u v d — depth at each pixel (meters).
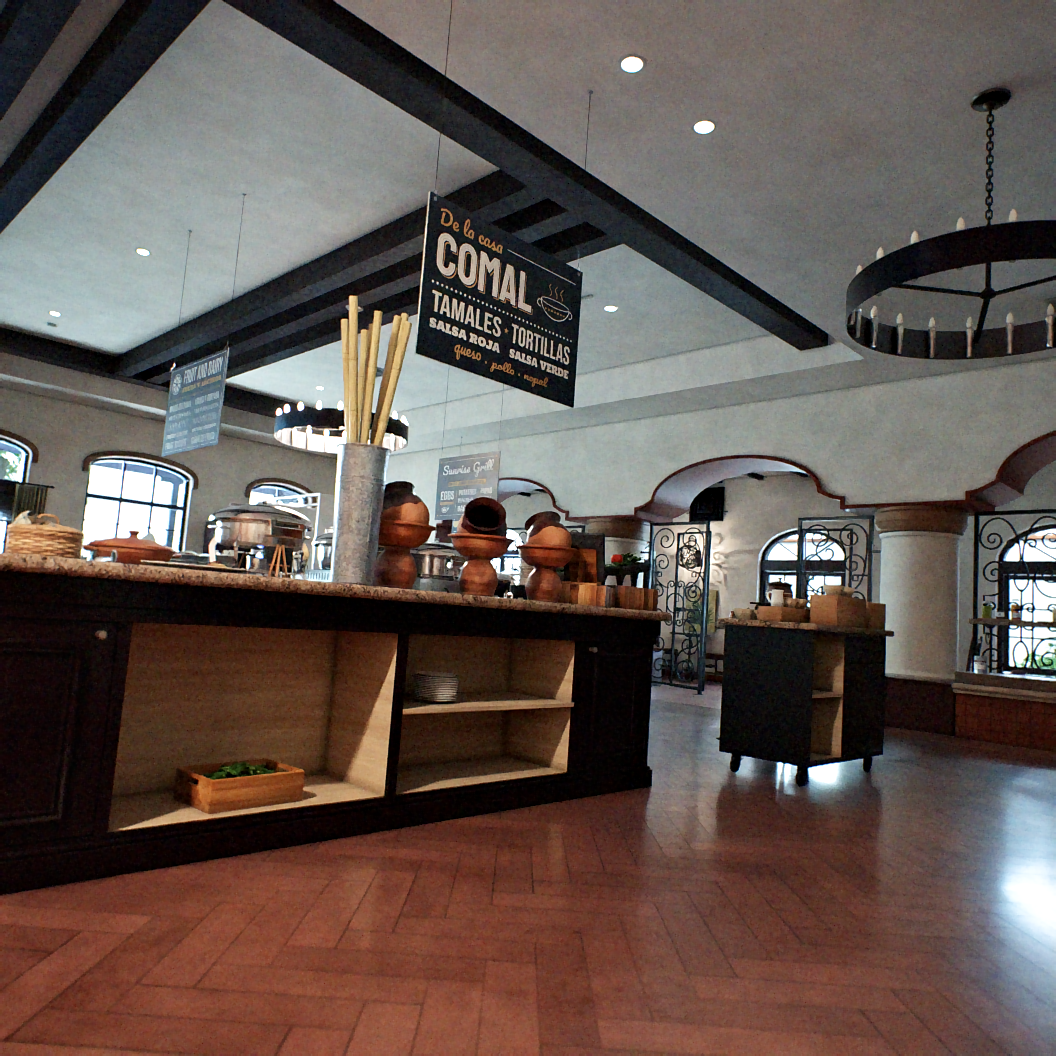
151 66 4.597
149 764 2.928
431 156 5.735
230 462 14.115
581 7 3.634
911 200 5.027
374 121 5.367
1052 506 9.990
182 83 5.111
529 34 3.827
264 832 2.726
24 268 8.353
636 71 4.020
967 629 10.488
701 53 3.871
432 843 2.952
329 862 2.655
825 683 4.928
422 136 5.499
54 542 2.482
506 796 3.526
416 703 3.397
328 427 13.810
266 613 2.745
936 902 2.693
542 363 3.904
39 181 6.015
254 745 3.215
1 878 2.186
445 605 3.302
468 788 3.401
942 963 2.182
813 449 9.089
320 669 3.432
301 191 6.361
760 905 2.539
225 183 6.322
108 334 10.358
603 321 8.669
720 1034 1.715
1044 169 4.604
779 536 12.607
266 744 3.251
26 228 7.394
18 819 2.230
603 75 4.078
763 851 3.164
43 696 2.285
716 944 2.201
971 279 6.050
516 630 3.605
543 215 6.072
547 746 3.973
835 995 1.941
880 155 4.583
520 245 3.814
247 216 6.847
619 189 5.144
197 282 8.394
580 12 3.665
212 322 9.130
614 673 4.109
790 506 12.432
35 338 10.661
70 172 6.324
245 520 3.304
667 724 6.962
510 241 3.767
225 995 1.729
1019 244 3.336
